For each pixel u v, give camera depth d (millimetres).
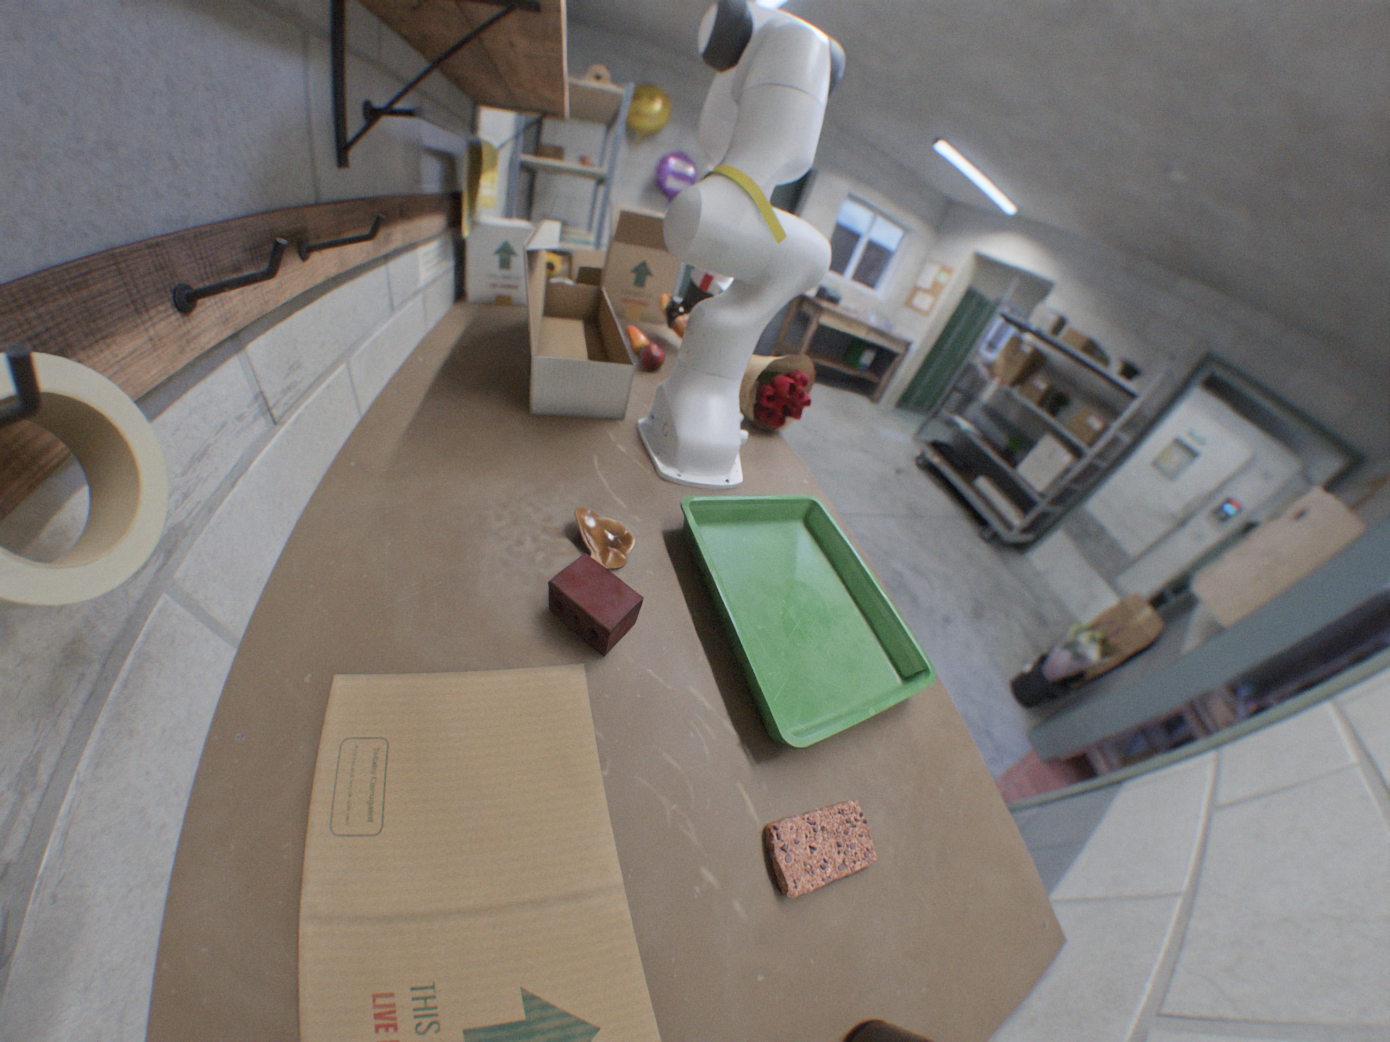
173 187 110
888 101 1594
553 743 261
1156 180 840
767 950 193
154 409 144
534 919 171
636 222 854
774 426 750
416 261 594
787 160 336
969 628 1841
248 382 239
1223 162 495
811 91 287
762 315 475
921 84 1257
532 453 519
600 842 218
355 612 292
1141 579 2700
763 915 212
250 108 138
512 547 399
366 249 375
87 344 82
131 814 97
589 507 474
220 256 159
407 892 158
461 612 330
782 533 533
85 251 72
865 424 3598
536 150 1627
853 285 3599
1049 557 2893
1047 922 210
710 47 306
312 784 189
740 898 220
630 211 819
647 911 202
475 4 211
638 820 249
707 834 252
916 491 2852
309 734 211
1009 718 1448
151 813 110
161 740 134
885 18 875
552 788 237
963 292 3352
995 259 2668
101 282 81
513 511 435
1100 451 2063
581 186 2432
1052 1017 133
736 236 377
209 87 98
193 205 130
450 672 277
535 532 423
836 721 312
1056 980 167
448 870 177
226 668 212
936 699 395
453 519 402
